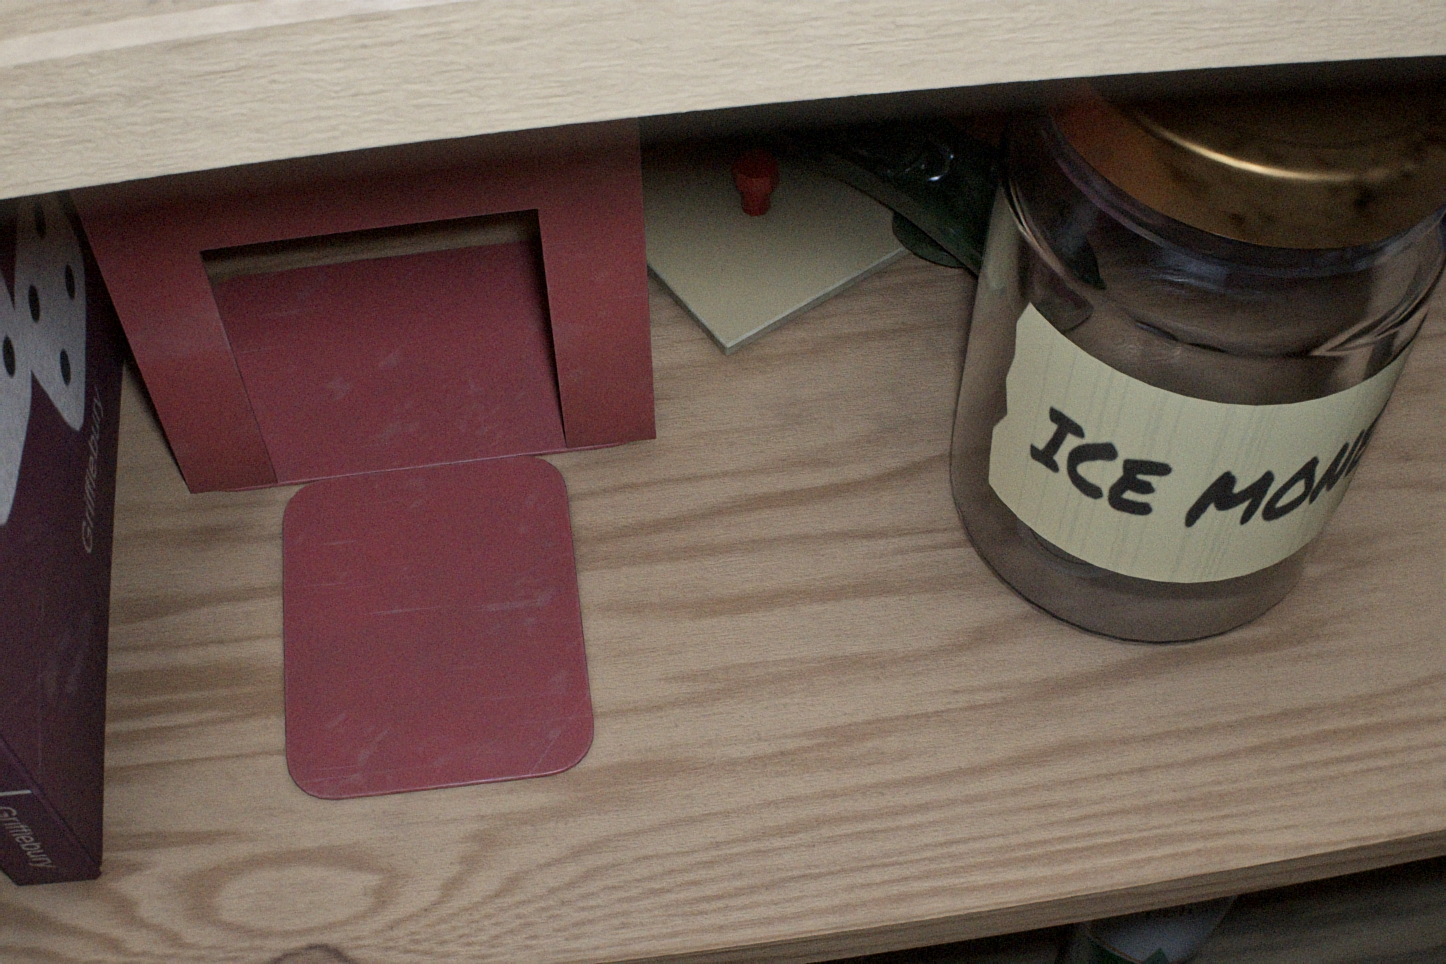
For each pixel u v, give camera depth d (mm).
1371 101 259
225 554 372
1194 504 311
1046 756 344
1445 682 351
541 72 150
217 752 346
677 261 411
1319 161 250
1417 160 251
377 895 329
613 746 347
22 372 321
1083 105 265
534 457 384
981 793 340
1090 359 294
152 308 330
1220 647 357
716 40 149
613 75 151
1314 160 250
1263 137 254
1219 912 519
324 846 335
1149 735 346
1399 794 337
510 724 348
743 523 375
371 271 414
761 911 327
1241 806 337
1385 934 596
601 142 313
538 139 310
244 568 370
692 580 368
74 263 366
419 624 361
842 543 372
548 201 323
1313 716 347
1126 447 304
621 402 374
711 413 391
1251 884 340
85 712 336
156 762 345
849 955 338
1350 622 359
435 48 146
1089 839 334
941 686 353
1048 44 154
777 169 409
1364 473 380
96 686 346
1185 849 332
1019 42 154
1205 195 257
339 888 330
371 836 336
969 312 406
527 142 310
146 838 336
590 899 329
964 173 390
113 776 343
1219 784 339
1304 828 334
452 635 359
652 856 334
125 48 141
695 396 394
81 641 340
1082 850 332
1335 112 257
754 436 388
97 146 149
